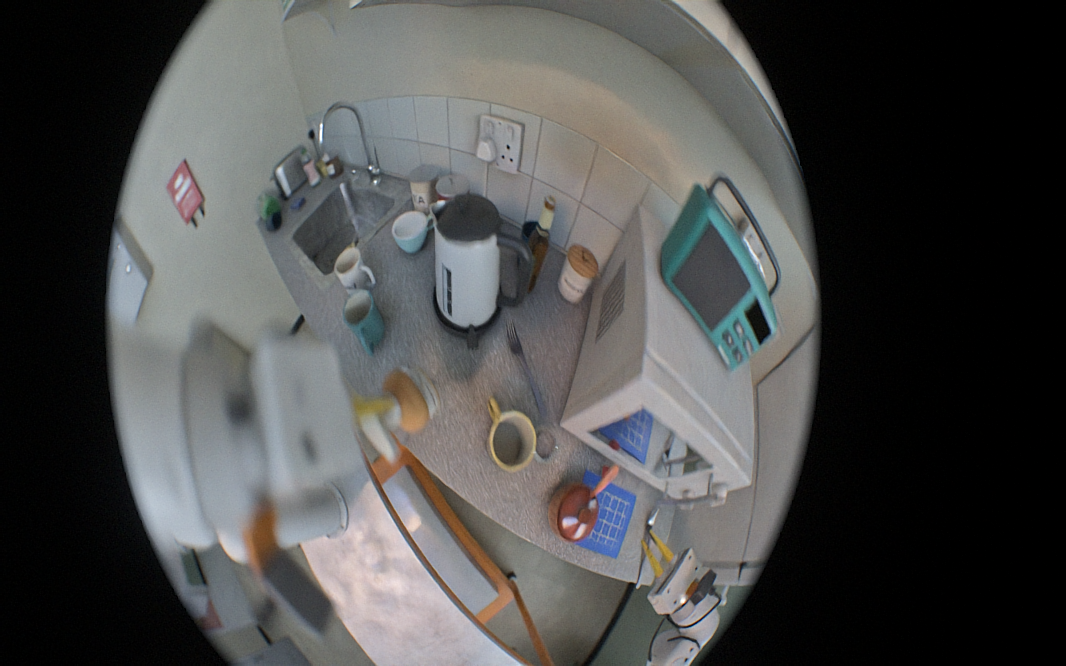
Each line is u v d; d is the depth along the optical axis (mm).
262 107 556
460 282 378
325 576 257
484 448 387
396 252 617
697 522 240
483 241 324
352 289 511
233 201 656
